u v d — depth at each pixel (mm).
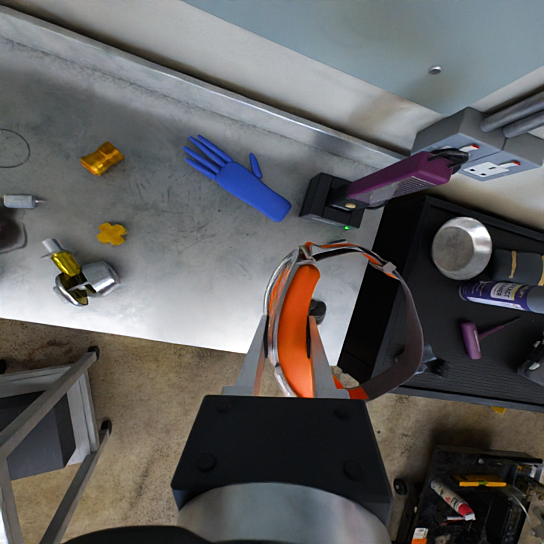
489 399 654
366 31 263
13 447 643
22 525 1230
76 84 432
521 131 368
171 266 481
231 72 407
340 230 549
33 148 424
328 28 269
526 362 659
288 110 469
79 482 940
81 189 442
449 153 271
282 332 209
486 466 1533
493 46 252
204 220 489
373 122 450
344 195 431
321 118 471
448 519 1398
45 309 441
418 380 613
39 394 986
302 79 389
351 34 270
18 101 416
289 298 208
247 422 117
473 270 603
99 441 1141
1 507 587
